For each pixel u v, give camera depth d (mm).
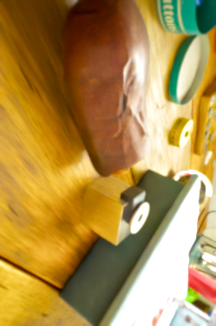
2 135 176
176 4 246
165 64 321
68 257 306
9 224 212
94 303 302
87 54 155
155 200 363
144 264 304
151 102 328
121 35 150
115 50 153
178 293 634
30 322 292
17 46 162
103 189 275
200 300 2695
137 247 330
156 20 271
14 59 164
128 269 316
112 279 313
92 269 325
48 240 262
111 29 150
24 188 210
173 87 344
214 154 754
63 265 304
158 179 383
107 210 267
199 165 660
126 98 175
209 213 1043
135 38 156
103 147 211
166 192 367
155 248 312
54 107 203
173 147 456
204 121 502
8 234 215
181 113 425
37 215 235
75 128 232
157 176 386
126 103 178
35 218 234
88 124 192
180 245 427
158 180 382
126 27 150
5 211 203
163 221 330
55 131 214
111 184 286
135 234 340
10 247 223
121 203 256
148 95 315
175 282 528
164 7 255
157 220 345
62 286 321
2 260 226
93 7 150
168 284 463
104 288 309
